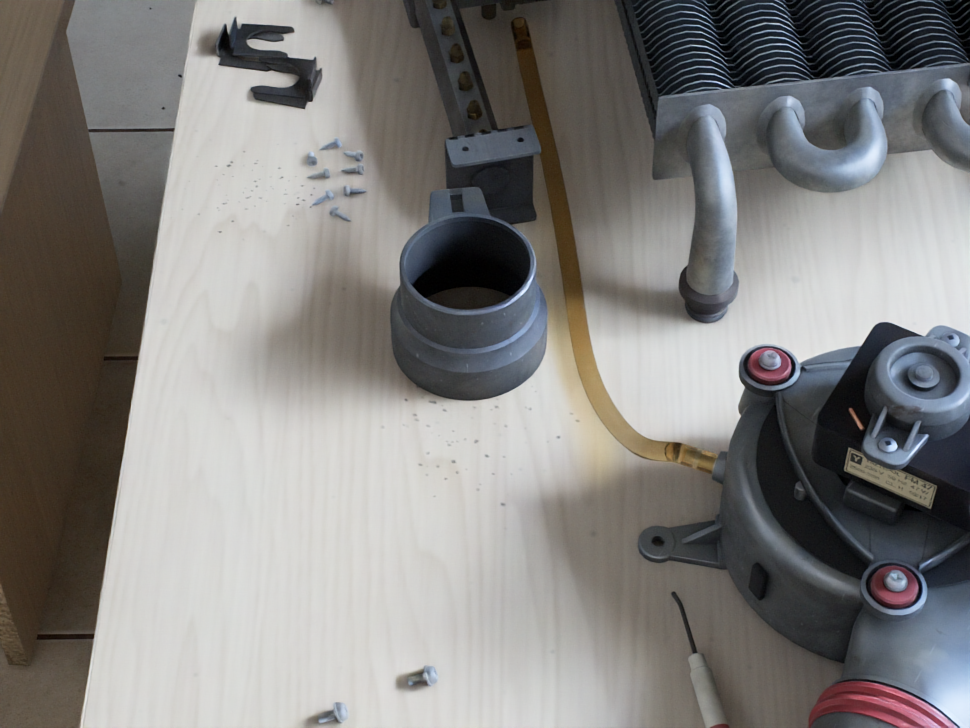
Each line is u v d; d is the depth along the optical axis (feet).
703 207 2.963
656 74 3.039
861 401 2.609
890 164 3.346
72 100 5.735
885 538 2.612
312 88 3.420
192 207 3.290
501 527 2.900
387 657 2.767
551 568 2.856
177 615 2.810
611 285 3.184
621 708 2.717
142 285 6.442
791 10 3.125
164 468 2.966
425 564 2.861
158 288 3.183
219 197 3.304
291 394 3.051
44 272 5.531
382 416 3.024
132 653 2.773
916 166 3.343
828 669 2.754
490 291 3.177
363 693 2.733
